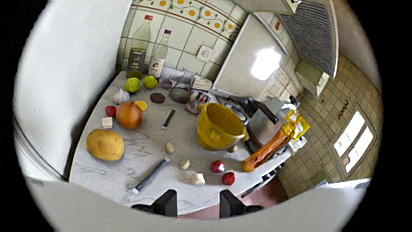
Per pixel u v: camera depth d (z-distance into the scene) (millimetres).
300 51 602
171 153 250
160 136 274
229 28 467
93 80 222
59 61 60
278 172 1496
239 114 650
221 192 72
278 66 703
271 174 440
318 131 982
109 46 258
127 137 225
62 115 97
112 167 155
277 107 298
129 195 133
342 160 431
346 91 481
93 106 253
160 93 405
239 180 256
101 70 261
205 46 509
